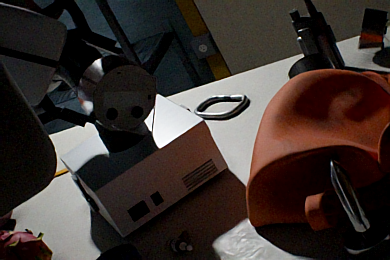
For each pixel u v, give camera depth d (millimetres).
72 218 1569
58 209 1627
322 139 1218
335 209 1188
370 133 1287
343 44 1679
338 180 1057
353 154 1219
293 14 1553
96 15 6447
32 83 969
